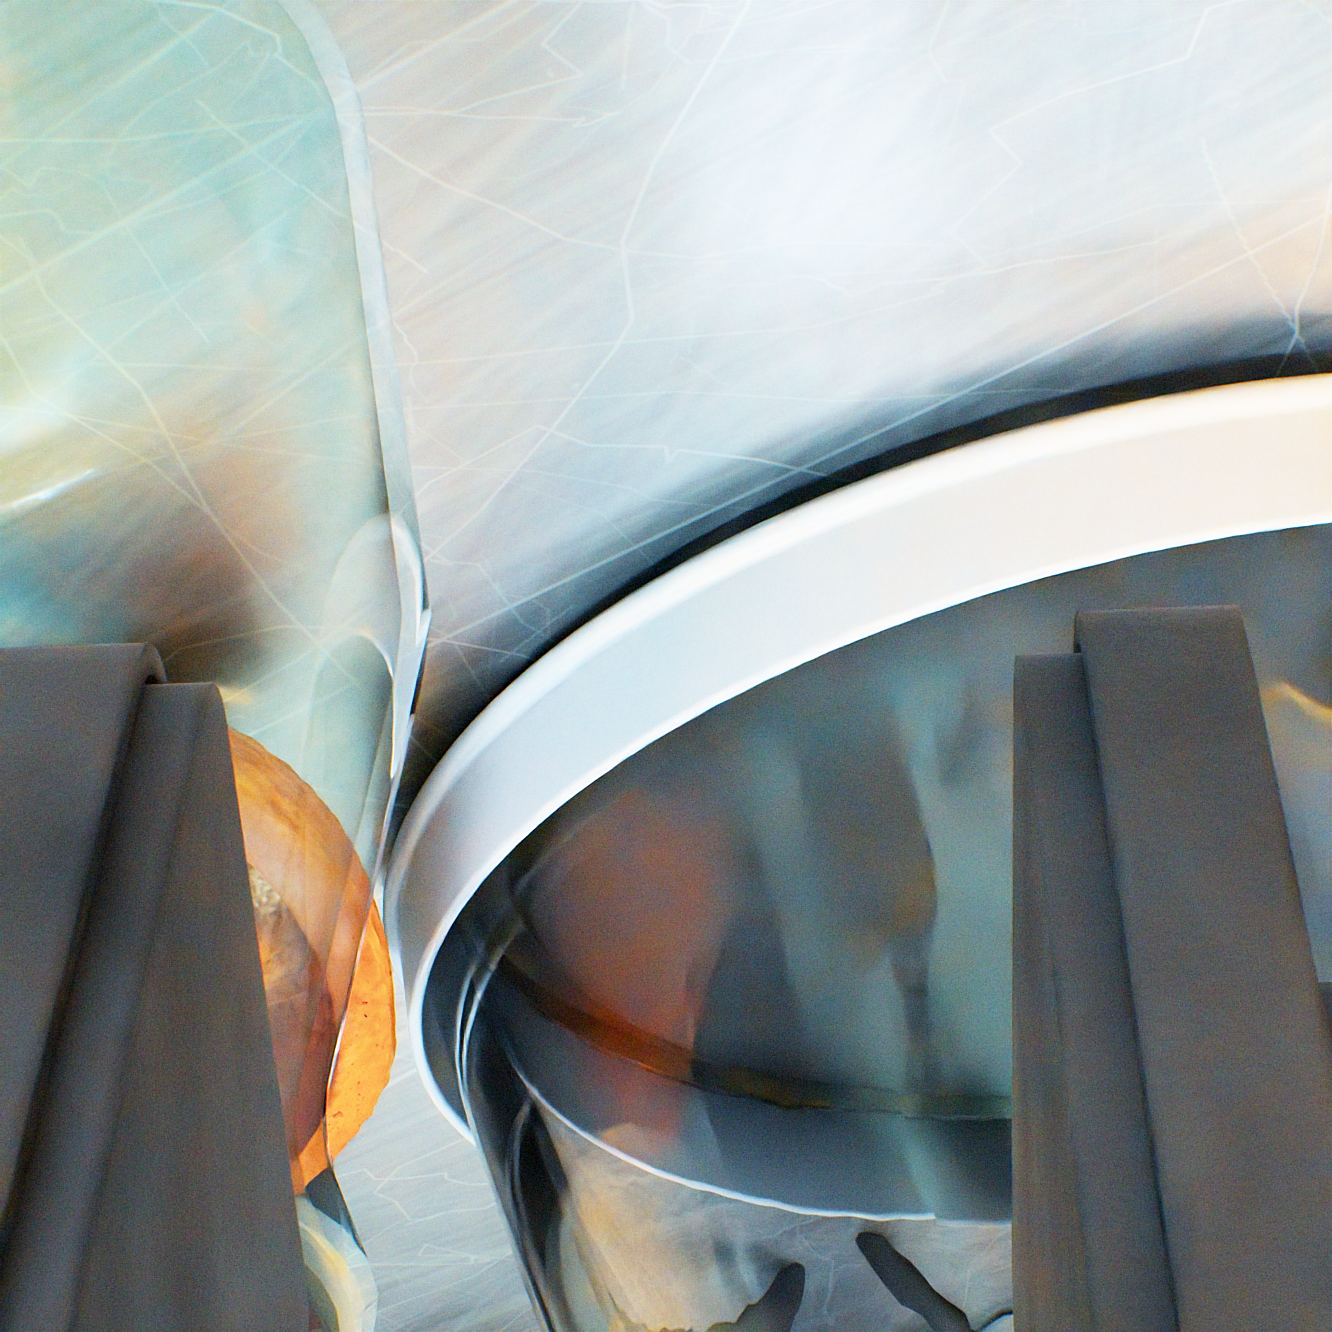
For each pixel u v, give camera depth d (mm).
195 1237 113
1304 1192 94
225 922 121
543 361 349
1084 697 116
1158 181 340
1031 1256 121
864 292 348
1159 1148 96
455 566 378
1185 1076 98
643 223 333
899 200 336
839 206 335
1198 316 360
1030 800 113
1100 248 348
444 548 375
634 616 379
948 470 365
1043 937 108
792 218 336
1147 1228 95
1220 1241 93
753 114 322
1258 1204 94
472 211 327
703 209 332
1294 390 364
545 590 385
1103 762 111
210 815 118
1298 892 105
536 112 317
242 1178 122
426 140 318
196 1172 114
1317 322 365
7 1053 102
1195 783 109
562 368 350
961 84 323
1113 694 113
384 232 328
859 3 311
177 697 118
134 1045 104
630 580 386
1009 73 323
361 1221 525
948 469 365
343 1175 510
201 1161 115
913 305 351
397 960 439
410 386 349
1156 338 362
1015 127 329
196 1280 113
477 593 383
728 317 348
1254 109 333
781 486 375
